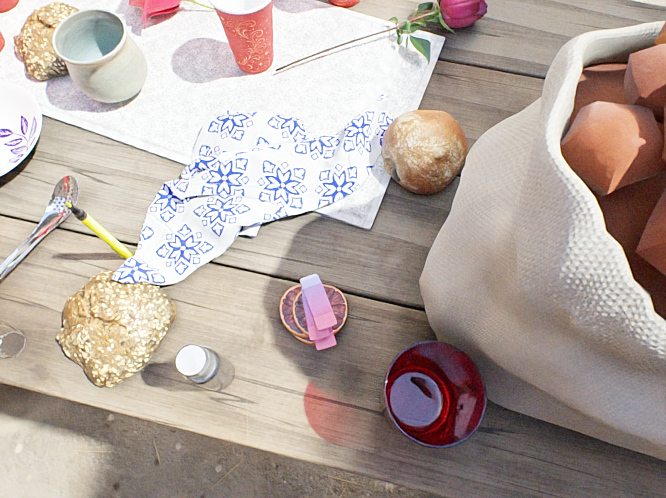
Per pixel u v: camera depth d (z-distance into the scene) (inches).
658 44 10.13
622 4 26.23
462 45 25.07
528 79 24.26
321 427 17.97
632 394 11.16
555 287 9.78
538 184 9.84
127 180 21.93
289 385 18.54
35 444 53.89
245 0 22.41
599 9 26.08
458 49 24.97
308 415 18.13
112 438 54.16
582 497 17.12
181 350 15.18
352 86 23.83
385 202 21.56
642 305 8.98
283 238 20.87
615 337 9.60
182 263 19.87
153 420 18.07
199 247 20.26
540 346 12.00
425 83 23.93
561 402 14.37
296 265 20.40
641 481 17.32
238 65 23.86
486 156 14.57
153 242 20.68
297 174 20.91
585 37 10.94
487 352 14.35
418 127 20.04
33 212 21.30
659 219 8.85
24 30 23.34
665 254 8.60
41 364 18.81
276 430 17.93
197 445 53.92
